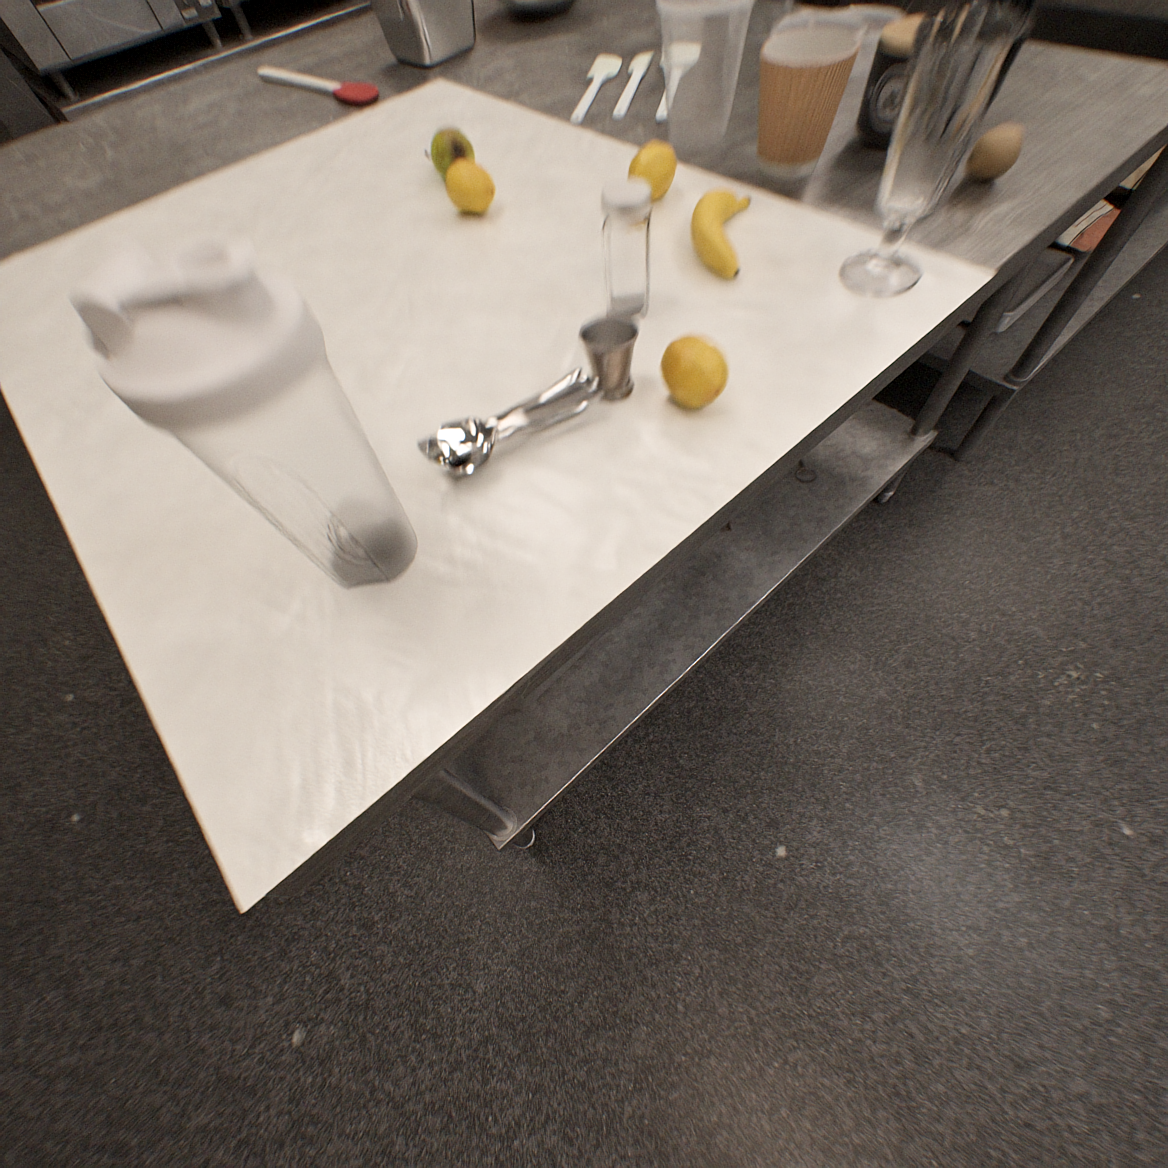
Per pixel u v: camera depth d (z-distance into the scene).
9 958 1.079
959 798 1.068
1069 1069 0.857
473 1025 0.956
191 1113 0.930
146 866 1.145
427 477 0.458
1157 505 1.365
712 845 1.066
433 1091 0.915
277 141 0.874
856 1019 0.912
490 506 0.436
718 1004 0.939
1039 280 1.387
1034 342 1.186
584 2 1.104
